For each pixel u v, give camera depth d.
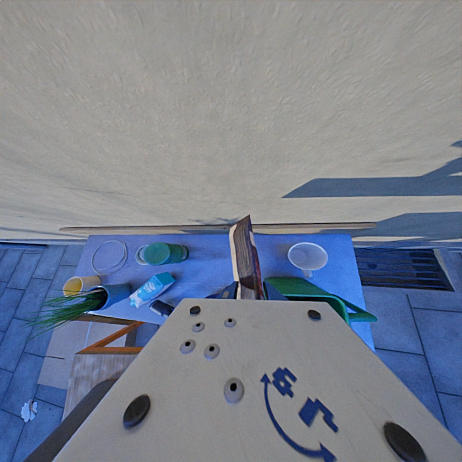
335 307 0.242
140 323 0.695
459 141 0.100
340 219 0.313
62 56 0.062
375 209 0.243
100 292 0.434
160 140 0.107
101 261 0.566
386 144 0.105
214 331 0.062
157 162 0.133
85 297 0.400
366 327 0.342
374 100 0.076
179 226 0.426
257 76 0.067
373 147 0.108
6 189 0.205
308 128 0.093
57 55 0.062
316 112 0.083
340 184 0.164
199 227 0.411
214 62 0.063
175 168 0.142
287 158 0.123
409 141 0.101
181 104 0.081
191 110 0.084
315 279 0.395
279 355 0.051
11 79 0.071
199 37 0.055
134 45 0.058
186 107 0.082
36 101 0.081
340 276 0.385
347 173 0.142
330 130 0.094
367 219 0.307
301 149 0.112
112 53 0.061
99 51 0.060
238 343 0.056
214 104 0.080
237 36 0.055
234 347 0.054
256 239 0.465
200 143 0.109
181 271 0.484
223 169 0.141
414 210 0.242
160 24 0.053
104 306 0.406
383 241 0.674
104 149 0.118
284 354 0.051
